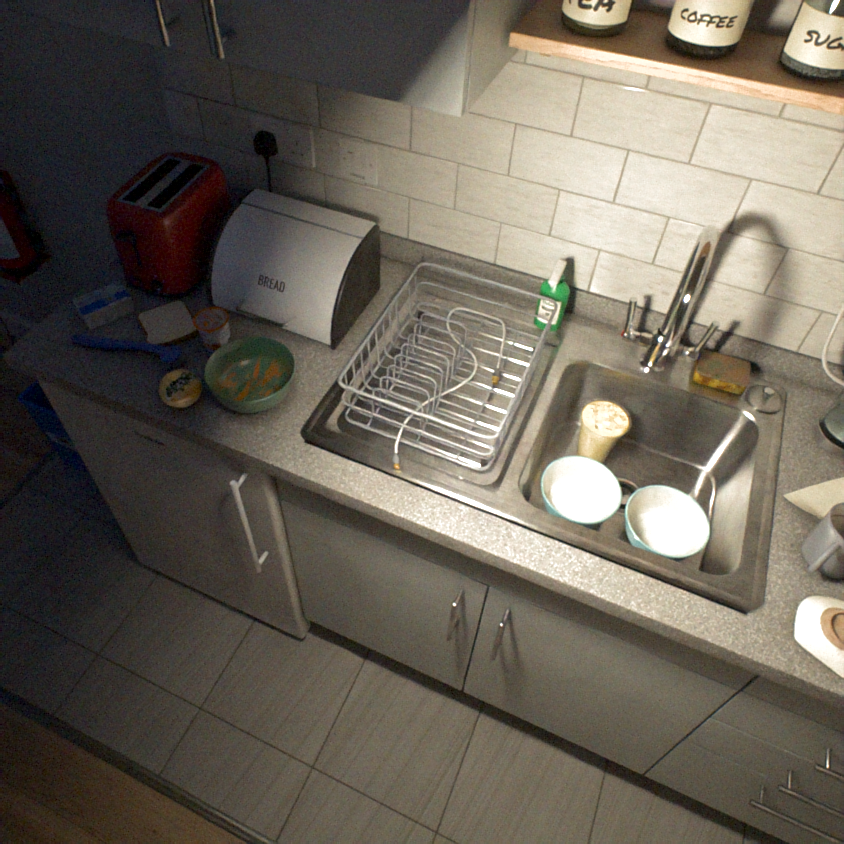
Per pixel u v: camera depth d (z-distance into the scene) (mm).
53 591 1978
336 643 1897
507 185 1314
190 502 1511
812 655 987
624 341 1396
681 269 1283
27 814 1616
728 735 1257
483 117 1240
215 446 1226
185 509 1552
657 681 1228
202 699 1793
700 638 1001
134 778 1670
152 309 1413
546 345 1394
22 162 1905
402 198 1438
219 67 1403
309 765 1700
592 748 1576
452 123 1273
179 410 1257
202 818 1619
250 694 1804
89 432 1476
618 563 1150
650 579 1058
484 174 1318
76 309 1428
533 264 1415
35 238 2106
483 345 1390
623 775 1698
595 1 921
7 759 1691
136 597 1971
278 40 954
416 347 1242
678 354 1304
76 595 1971
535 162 1257
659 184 1189
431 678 1841
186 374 1258
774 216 1145
